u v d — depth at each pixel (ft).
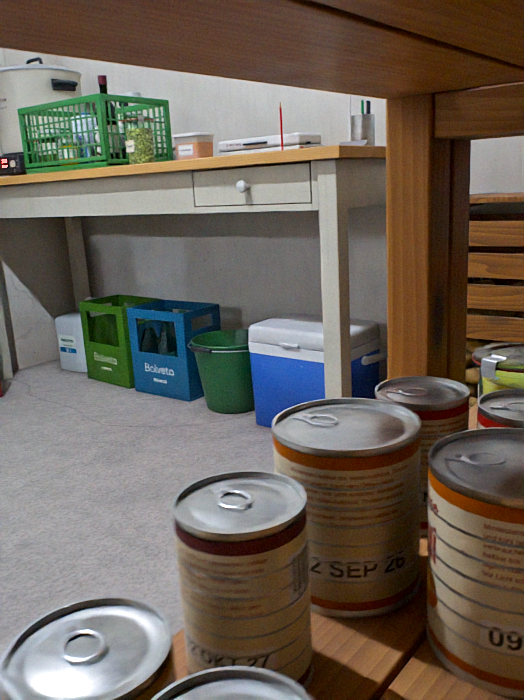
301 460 1.346
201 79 8.339
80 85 9.046
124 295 9.486
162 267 9.589
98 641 0.964
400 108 1.789
